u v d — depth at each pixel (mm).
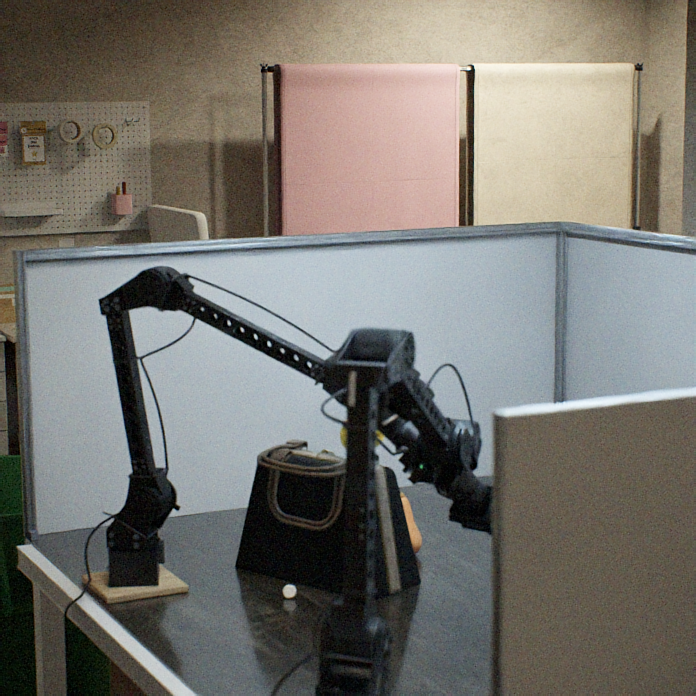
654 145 8344
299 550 2990
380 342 2215
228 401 3481
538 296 3794
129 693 4718
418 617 2803
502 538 1623
